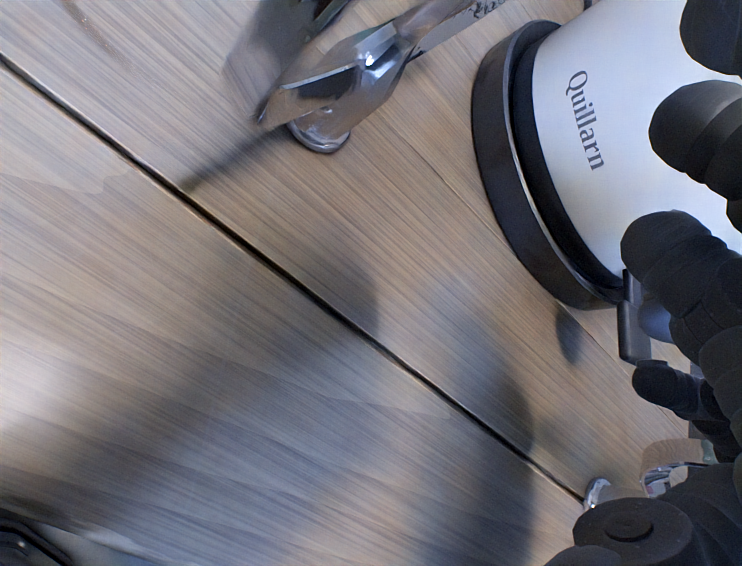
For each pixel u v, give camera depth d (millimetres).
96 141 127
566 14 349
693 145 67
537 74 226
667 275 75
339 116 155
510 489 201
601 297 242
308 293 162
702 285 71
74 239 119
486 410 202
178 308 131
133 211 129
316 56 184
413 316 187
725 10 50
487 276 222
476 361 204
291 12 65
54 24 127
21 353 107
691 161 68
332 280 166
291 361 149
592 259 231
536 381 229
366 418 163
